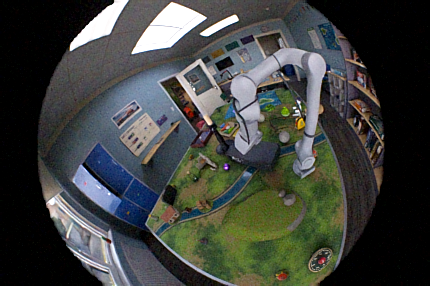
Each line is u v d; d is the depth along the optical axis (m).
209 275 0.227
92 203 0.898
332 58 0.569
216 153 0.849
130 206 1.239
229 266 0.243
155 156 2.229
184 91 8.318
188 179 0.795
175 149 2.703
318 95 0.172
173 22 0.986
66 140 0.610
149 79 2.151
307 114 0.240
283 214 0.286
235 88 0.232
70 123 0.674
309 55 0.108
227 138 0.918
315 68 0.121
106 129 1.370
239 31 2.294
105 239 0.514
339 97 0.785
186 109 4.932
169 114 2.649
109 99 1.377
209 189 0.626
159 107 2.411
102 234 0.609
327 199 0.218
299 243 0.183
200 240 0.370
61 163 0.475
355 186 0.347
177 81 7.769
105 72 0.904
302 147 0.323
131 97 1.801
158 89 2.387
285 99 0.867
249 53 2.920
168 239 0.460
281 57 0.154
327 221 0.161
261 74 0.202
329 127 1.094
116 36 0.423
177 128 2.643
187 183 0.767
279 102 0.880
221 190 0.578
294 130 0.570
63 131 0.536
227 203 0.499
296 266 0.112
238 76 0.229
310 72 0.140
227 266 0.246
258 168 0.552
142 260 0.640
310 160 0.292
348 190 0.423
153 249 1.178
